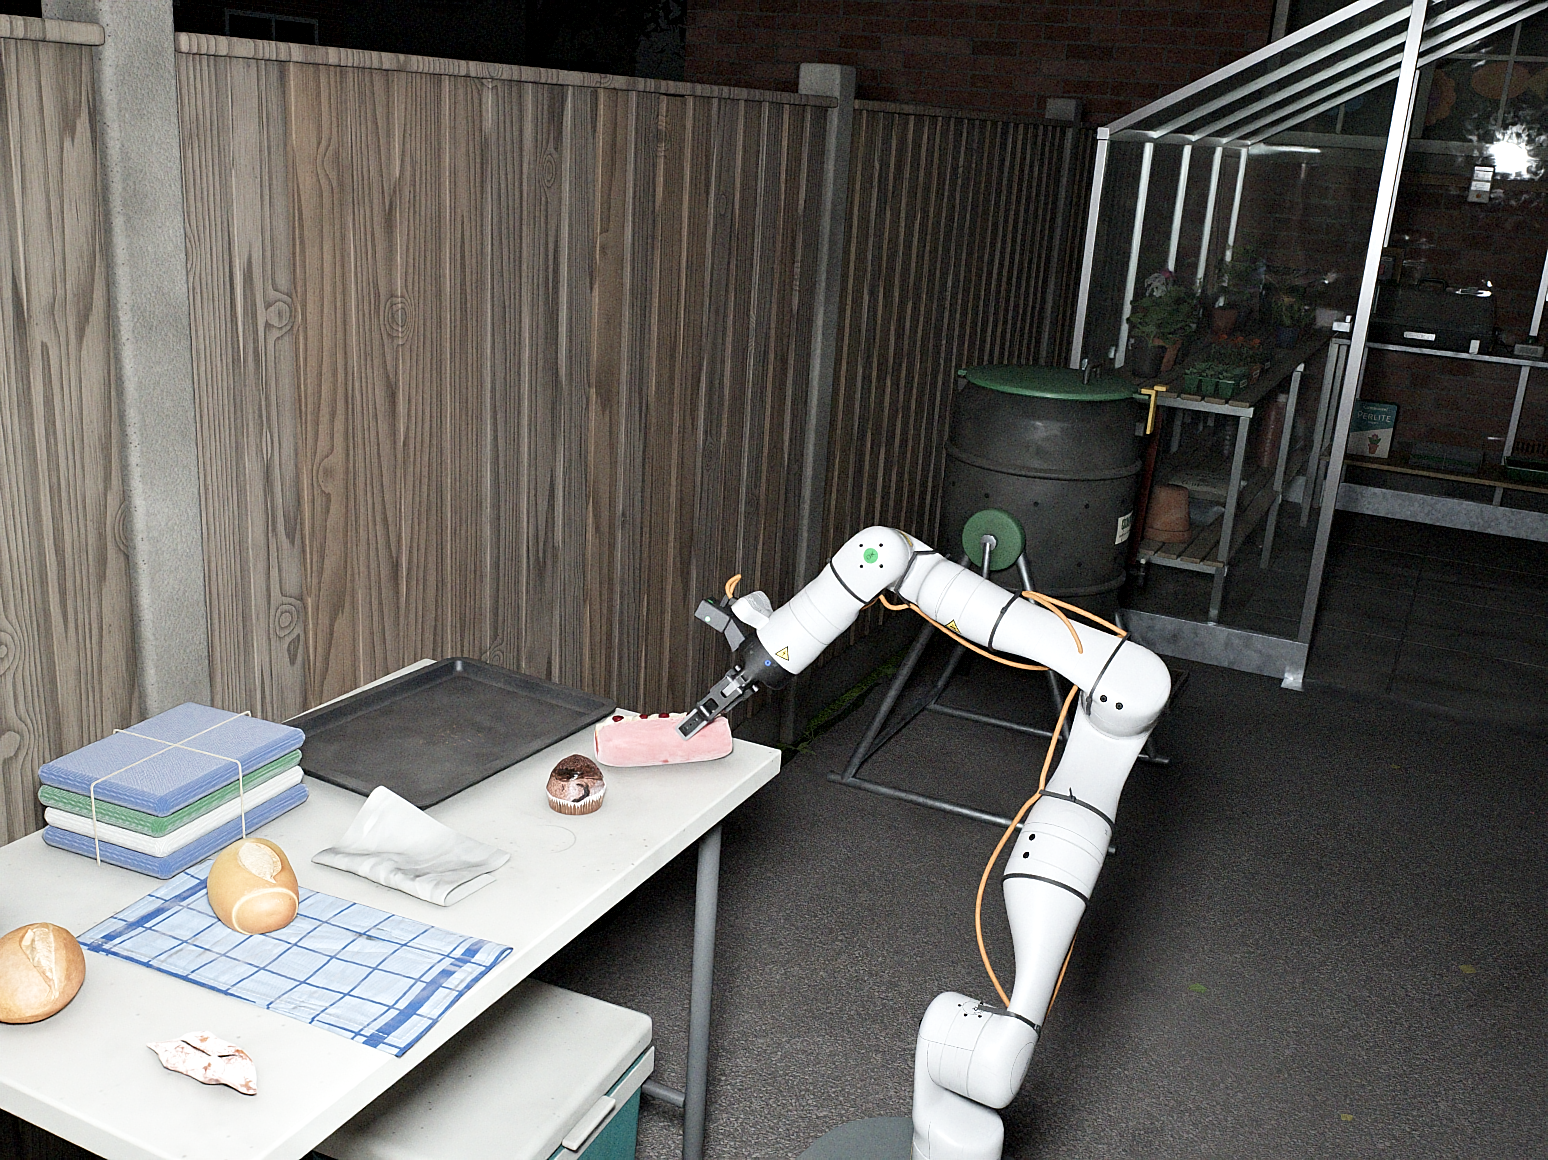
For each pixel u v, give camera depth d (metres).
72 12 1.563
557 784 1.649
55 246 1.559
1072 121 4.811
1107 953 2.822
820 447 3.464
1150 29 6.537
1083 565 3.213
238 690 1.928
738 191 2.883
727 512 3.112
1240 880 3.137
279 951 1.352
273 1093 1.165
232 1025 1.246
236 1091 1.165
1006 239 4.484
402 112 1.989
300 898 1.442
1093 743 1.642
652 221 2.633
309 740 1.787
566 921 1.445
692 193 2.726
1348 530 6.097
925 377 4.070
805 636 1.728
